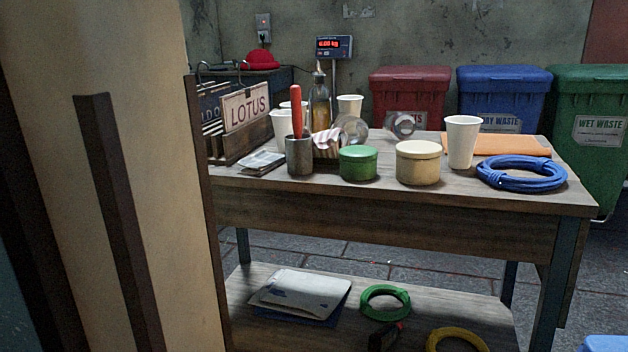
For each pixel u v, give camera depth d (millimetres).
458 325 1231
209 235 803
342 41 2817
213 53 3107
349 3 2799
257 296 1336
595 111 2120
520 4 2508
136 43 579
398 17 2739
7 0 496
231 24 3104
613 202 2283
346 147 907
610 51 2458
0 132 541
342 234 926
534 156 975
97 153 538
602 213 2327
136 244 605
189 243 743
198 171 751
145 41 596
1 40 521
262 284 1461
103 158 538
